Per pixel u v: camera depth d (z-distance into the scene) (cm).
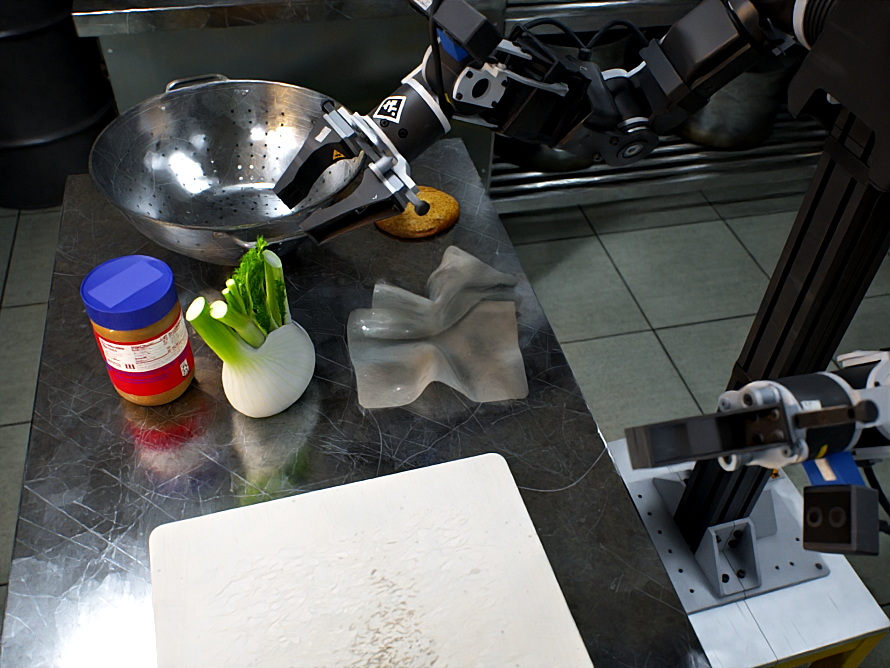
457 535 66.7
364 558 64.9
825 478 54.1
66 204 98.8
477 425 76.8
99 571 65.0
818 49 68.0
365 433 75.7
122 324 68.5
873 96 63.3
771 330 84.9
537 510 70.4
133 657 60.2
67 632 61.4
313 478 71.9
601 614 63.9
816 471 54.5
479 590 63.3
